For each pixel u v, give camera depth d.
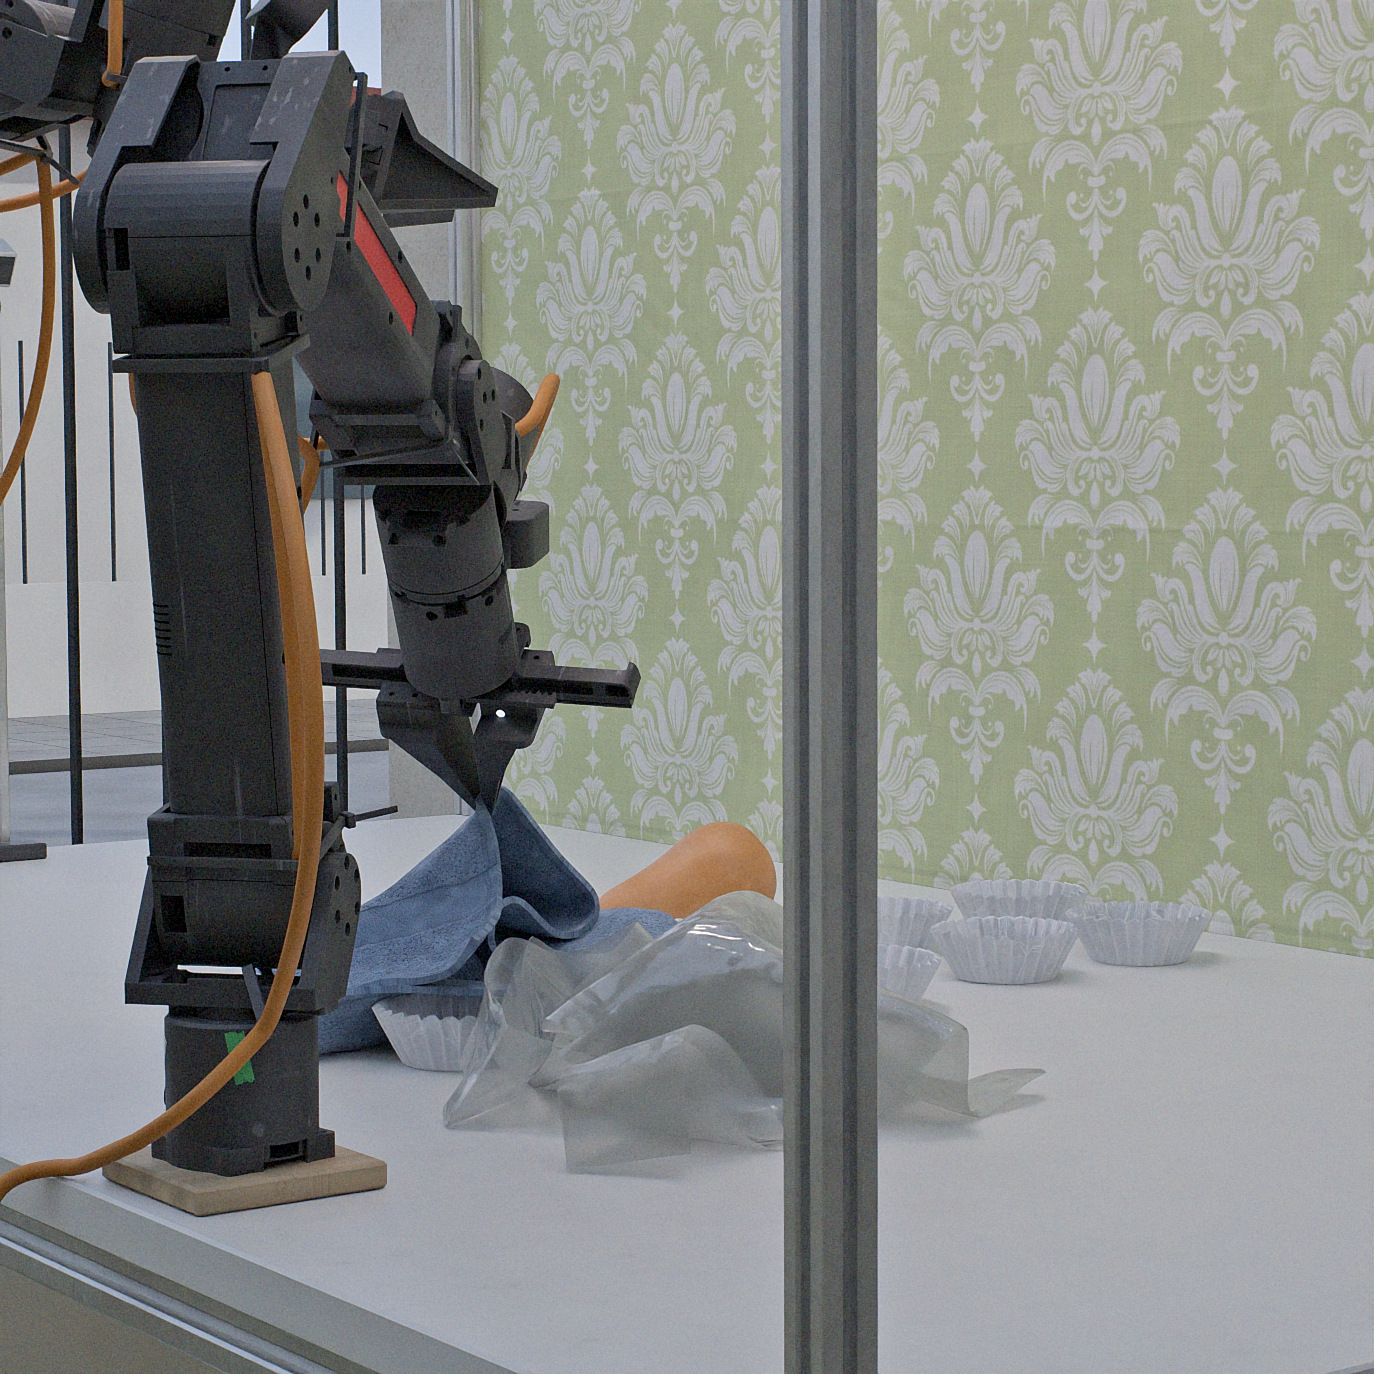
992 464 2.113
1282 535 1.906
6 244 2.342
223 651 1.258
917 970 1.670
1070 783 2.066
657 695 2.435
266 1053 1.265
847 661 0.897
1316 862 1.896
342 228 1.323
